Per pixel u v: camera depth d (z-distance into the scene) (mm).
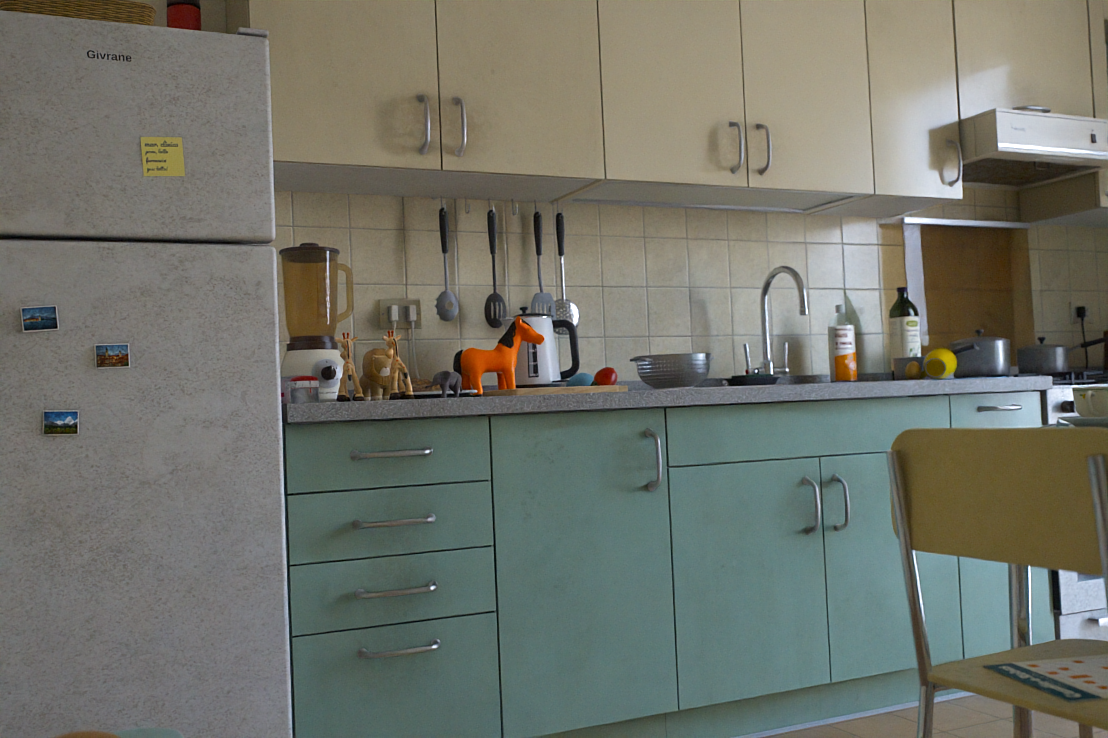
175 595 2061
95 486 2012
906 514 1514
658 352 3294
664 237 3323
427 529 2348
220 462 2107
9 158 1979
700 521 2637
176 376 2081
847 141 3204
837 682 2864
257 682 2116
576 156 2826
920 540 1502
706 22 3016
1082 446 1269
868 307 3643
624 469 2556
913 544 1514
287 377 2474
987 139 3301
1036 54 3552
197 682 2070
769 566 2714
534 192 2993
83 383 2012
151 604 2042
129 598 2027
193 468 2086
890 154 3271
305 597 2232
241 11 2576
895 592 2878
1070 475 1284
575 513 2497
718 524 2658
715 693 2630
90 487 2008
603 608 2515
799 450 2770
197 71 2125
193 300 2101
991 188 3877
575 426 2508
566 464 2494
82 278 2020
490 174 2744
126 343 2042
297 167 2575
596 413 2533
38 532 1969
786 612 2729
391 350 2386
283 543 2151
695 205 3315
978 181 3773
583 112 2841
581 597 2493
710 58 3016
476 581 2389
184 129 2110
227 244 2196
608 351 3222
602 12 2879
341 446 2278
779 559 2728
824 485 2798
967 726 2768
